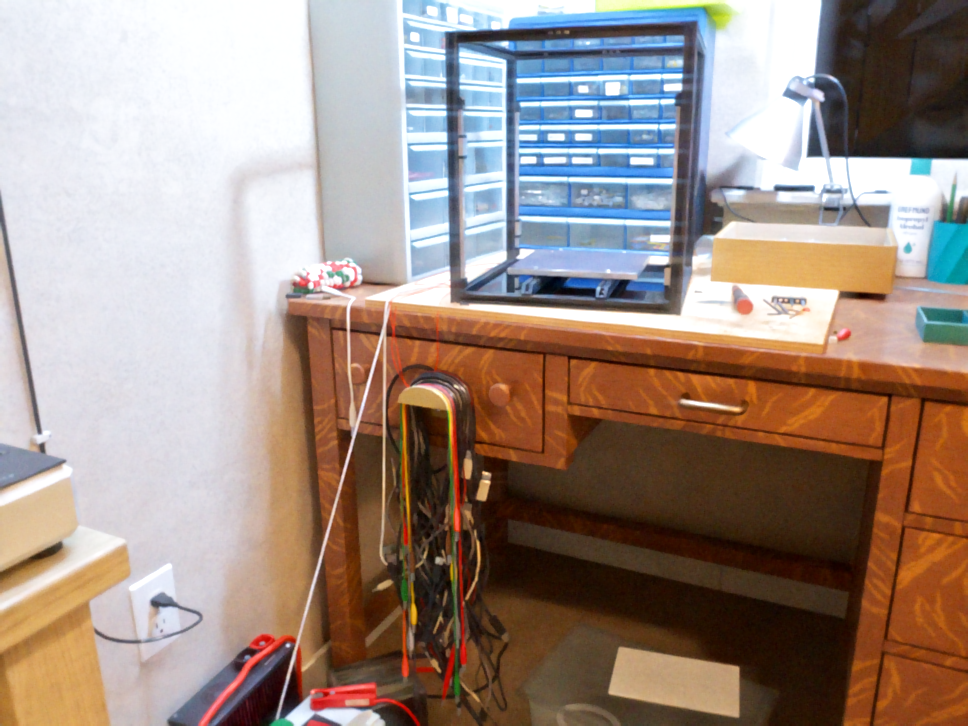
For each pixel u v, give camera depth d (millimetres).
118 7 926
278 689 1206
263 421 1244
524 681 1486
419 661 1545
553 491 1903
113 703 1039
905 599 932
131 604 1047
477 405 1122
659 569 1820
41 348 890
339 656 1379
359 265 1303
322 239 1324
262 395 1235
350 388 1175
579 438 1128
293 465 1324
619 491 1826
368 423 1220
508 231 1356
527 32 981
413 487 1147
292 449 1317
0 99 814
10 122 827
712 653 1559
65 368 920
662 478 1771
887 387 883
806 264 1173
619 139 1600
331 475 1277
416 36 1208
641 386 1008
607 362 1022
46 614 462
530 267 1122
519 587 1791
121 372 992
